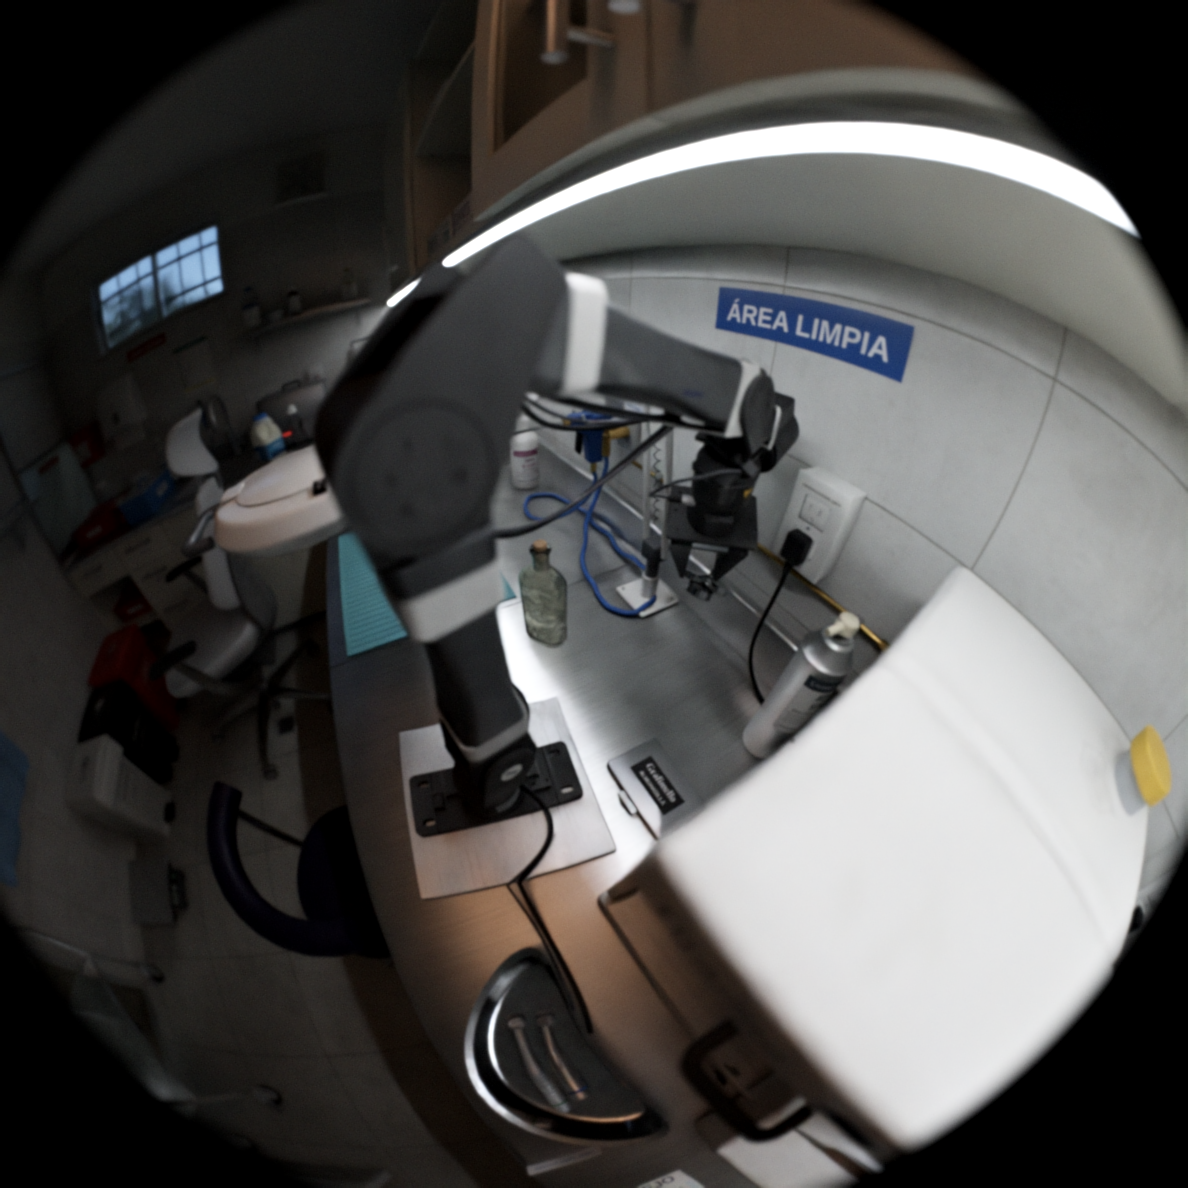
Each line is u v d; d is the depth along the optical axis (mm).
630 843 360
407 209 533
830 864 82
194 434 710
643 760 421
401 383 102
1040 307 87
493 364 117
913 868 73
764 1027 55
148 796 798
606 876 332
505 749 288
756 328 368
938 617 160
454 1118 314
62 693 615
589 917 298
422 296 129
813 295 285
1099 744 70
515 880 308
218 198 618
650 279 472
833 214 145
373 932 465
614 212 254
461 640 189
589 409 237
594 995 233
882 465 304
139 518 987
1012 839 65
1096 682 119
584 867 340
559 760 413
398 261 747
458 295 95
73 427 743
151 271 652
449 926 283
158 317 837
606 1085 150
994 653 137
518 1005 222
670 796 386
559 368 143
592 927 290
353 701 486
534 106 184
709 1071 152
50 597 638
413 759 415
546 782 385
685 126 85
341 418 110
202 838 868
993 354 155
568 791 394
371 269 1312
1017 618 156
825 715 128
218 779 1080
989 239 64
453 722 260
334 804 1114
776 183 126
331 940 309
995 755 96
